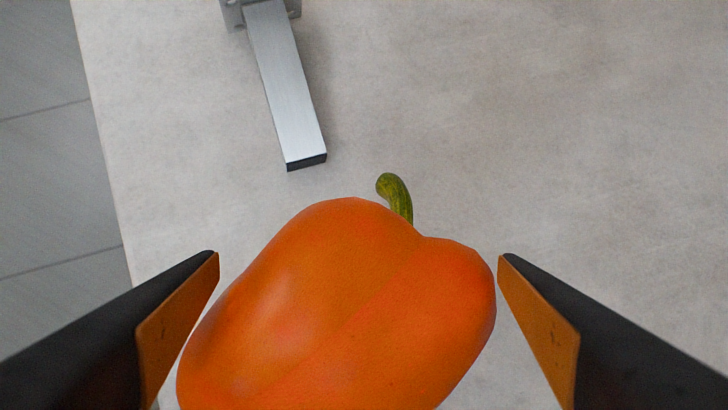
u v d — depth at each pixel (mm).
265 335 154
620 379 99
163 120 394
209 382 155
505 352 372
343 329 158
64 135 1316
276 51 373
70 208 1281
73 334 109
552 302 135
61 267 1252
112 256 1262
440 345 162
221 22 412
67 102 1334
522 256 386
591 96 415
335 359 155
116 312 121
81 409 93
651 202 399
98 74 399
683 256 392
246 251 377
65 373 94
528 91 413
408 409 159
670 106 416
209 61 405
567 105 412
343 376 153
